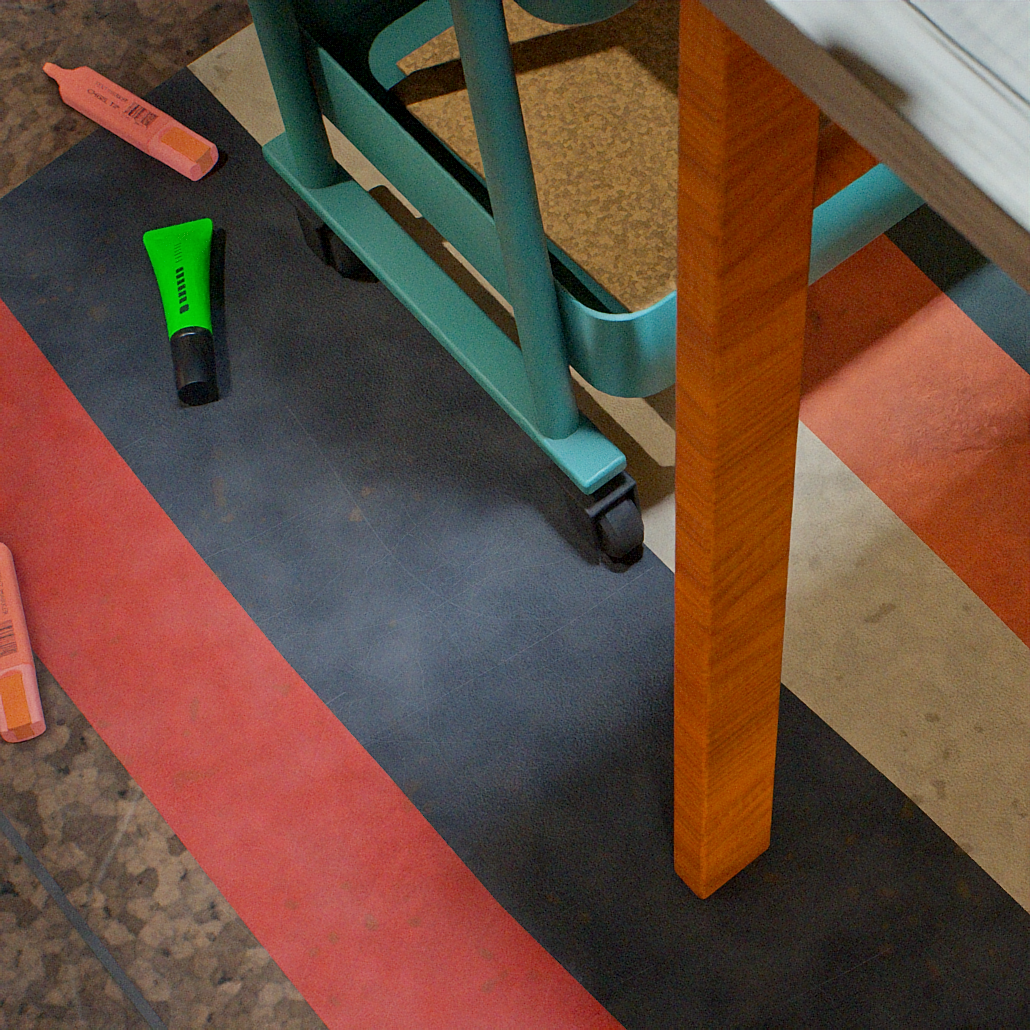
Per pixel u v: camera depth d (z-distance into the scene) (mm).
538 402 1364
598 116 1429
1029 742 1394
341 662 1418
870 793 1381
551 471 1410
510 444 1481
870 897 1354
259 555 1449
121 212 1560
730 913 1350
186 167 1559
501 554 1448
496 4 1101
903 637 1423
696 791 1262
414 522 1458
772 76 871
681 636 1162
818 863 1363
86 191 1568
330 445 1482
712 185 899
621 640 1423
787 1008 1326
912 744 1394
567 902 1353
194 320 1494
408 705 1406
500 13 1110
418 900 1354
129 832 1372
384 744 1395
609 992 1331
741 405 1015
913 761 1389
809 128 909
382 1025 1322
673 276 1379
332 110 1421
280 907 1352
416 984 1333
